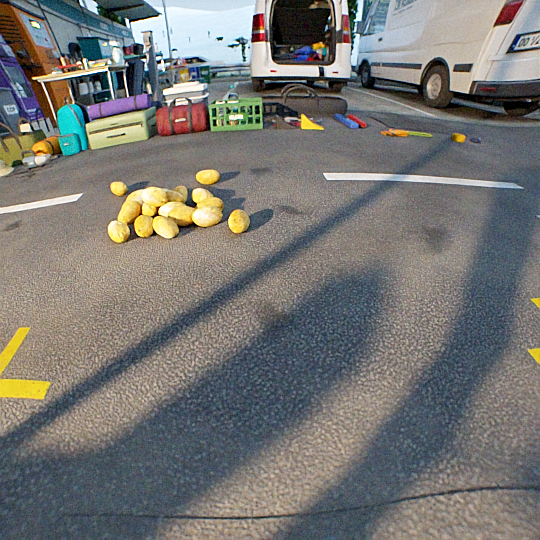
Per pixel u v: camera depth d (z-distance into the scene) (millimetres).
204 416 464
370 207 1038
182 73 8129
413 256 797
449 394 462
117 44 2632
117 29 6423
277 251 833
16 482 361
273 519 329
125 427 440
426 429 417
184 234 924
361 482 364
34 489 354
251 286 721
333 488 362
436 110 3757
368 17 5628
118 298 698
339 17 3728
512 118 3753
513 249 817
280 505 347
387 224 940
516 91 3066
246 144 1750
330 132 2001
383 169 1372
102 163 1695
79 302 688
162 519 327
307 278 738
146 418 457
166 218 887
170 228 872
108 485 361
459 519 314
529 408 421
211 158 1548
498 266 748
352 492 354
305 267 773
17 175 1803
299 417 459
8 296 709
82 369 530
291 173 1315
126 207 959
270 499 355
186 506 345
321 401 481
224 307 668
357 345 571
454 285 693
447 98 3690
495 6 2709
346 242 860
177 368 541
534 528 311
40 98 3773
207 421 457
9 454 390
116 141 2071
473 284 692
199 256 827
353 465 387
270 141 1791
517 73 2978
